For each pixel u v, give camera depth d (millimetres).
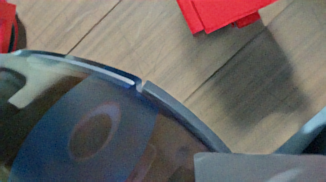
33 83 79
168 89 330
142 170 71
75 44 339
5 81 78
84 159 65
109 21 332
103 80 88
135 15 329
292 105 315
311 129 901
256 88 319
